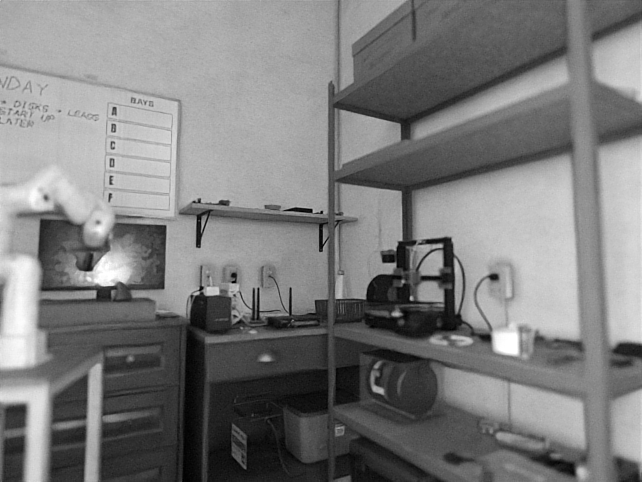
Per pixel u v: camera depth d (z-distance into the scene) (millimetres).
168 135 2089
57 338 1411
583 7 914
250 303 2262
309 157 2520
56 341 1409
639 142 1215
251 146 2329
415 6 1527
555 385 930
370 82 1663
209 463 1950
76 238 1740
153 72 2083
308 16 2588
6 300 1062
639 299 1199
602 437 839
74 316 1434
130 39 2037
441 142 1349
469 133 1261
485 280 1656
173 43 2145
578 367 968
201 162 2178
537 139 1315
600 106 1051
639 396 1187
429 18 1467
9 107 1757
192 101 2175
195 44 2204
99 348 1285
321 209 2538
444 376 1815
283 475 1837
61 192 1201
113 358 1495
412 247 1993
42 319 1384
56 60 1868
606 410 845
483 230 1674
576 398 1337
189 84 2173
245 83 2337
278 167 2407
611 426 851
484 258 1664
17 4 1805
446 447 1325
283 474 1846
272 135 2402
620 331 1237
